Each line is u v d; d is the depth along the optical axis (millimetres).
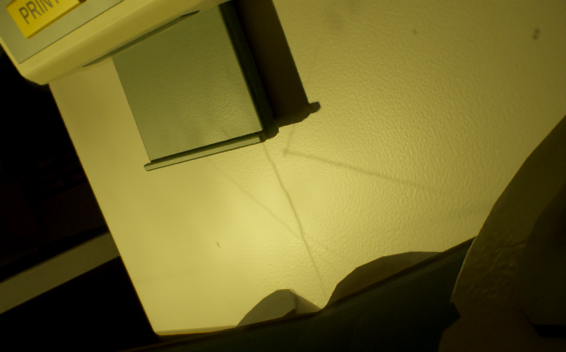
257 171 287
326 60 246
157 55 288
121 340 2511
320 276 282
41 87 1708
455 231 233
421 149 231
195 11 251
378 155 244
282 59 259
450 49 213
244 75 259
